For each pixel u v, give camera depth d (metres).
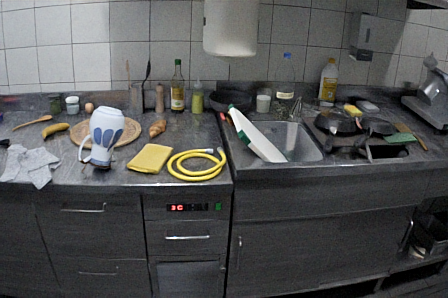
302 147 1.596
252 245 1.425
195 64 1.763
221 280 1.467
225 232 1.346
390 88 1.932
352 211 1.418
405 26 1.796
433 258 1.734
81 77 1.710
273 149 1.569
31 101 1.701
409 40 1.836
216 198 1.271
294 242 1.450
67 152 1.358
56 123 1.600
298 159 1.640
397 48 1.850
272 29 1.731
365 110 1.827
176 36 1.690
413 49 1.863
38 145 1.392
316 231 1.440
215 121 1.710
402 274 1.891
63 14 1.559
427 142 1.516
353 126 1.518
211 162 1.361
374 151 1.702
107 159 1.238
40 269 1.339
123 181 1.206
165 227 1.302
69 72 1.689
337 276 1.636
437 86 1.753
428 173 1.395
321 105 1.854
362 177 1.344
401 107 1.939
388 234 1.559
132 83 1.762
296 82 1.871
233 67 1.794
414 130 1.638
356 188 1.364
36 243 1.274
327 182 1.329
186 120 1.703
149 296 1.468
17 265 1.319
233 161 1.292
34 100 1.701
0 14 1.495
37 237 1.261
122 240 1.308
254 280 1.525
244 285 1.533
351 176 1.333
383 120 1.574
